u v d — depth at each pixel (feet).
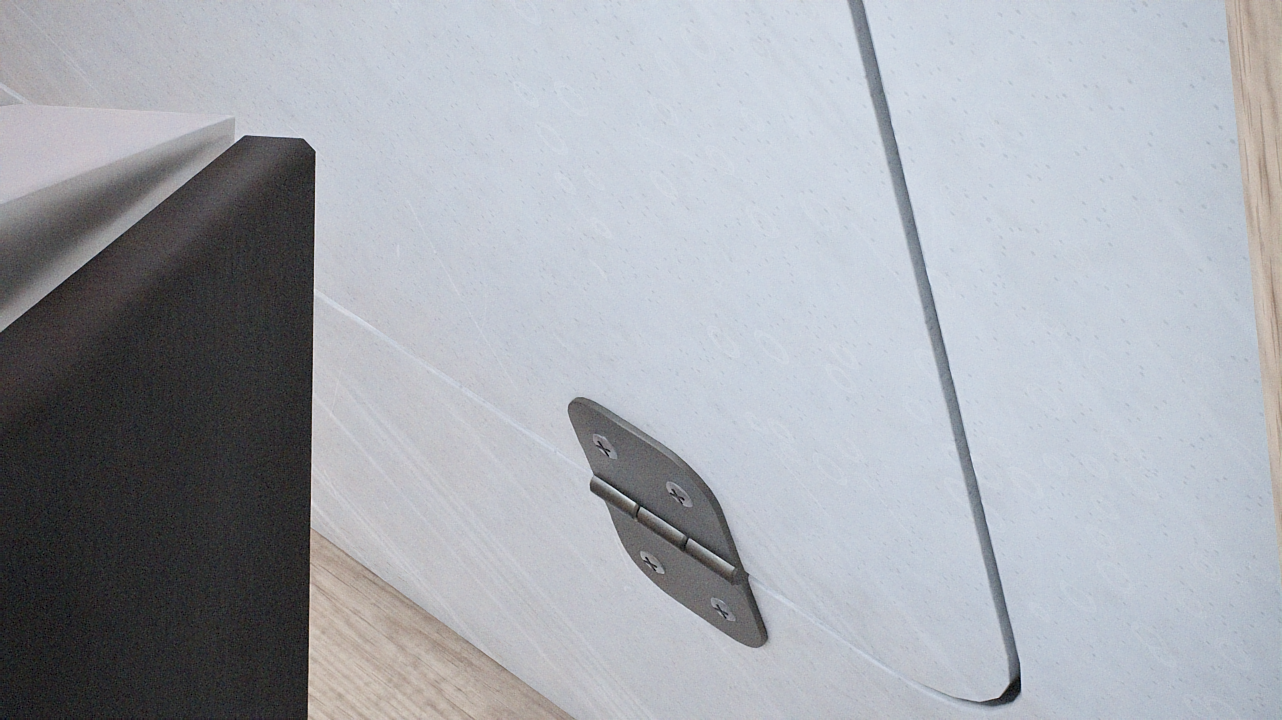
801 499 1.534
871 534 1.498
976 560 1.422
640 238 1.431
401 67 1.495
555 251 1.528
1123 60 1.000
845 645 1.654
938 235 1.197
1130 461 1.221
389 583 2.347
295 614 0.230
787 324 1.377
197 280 0.188
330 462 2.198
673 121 1.303
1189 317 1.097
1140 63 0.994
